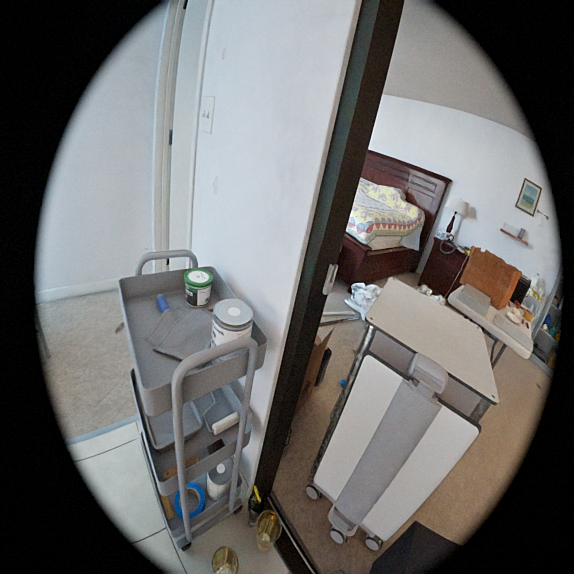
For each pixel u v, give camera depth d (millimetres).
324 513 1059
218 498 887
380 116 4620
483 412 600
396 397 627
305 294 608
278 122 585
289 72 536
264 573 817
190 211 1092
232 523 932
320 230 545
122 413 1136
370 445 708
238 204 775
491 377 657
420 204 4150
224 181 832
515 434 1728
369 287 2720
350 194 544
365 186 4460
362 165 531
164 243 1871
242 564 823
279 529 854
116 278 1822
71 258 1528
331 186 508
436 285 3696
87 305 1610
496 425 1782
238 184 762
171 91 1475
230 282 883
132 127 1497
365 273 3033
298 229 575
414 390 590
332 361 1923
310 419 1456
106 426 1052
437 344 726
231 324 568
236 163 757
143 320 668
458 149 3670
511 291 1667
